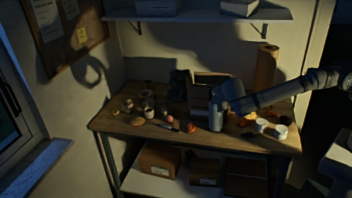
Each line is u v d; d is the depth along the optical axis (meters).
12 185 1.048
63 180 1.410
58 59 1.273
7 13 0.992
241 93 0.931
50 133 1.279
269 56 1.509
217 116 1.366
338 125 2.752
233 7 1.386
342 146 1.256
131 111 1.636
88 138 1.609
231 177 1.890
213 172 1.823
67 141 1.262
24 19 1.069
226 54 1.731
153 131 1.478
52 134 1.293
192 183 1.876
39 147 1.237
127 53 1.931
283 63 1.664
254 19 1.336
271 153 1.310
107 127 1.534
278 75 1.717
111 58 1.794
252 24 1.582
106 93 1.772
